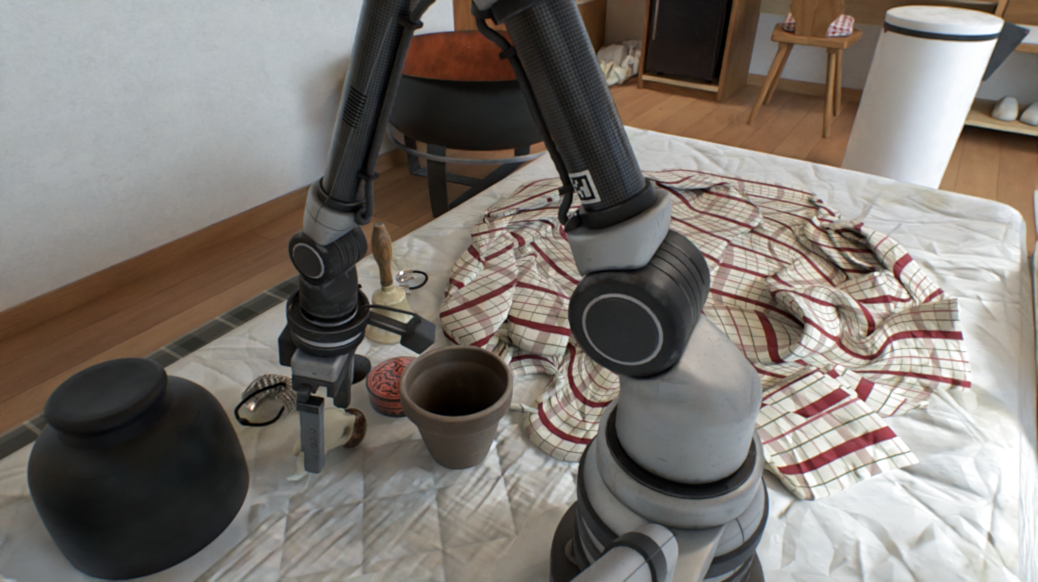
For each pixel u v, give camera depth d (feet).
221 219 6.943
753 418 1.270
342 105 1.340
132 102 5.816
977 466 2.143
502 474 2.135
